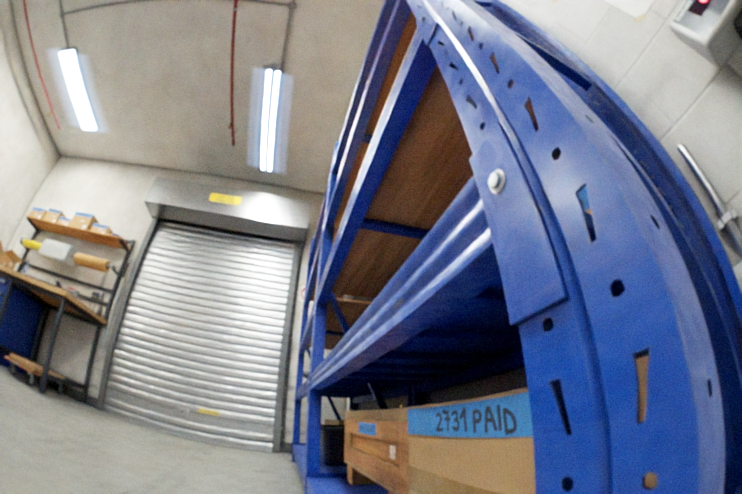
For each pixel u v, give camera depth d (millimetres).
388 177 722
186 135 2891
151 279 2520
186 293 2593
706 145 287
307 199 3719
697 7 173
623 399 72
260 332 2657
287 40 2120
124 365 1980
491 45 193
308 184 3690
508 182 161
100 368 1892
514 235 150
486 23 201
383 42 743
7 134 1487
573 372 98
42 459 340
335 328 1798
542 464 96
